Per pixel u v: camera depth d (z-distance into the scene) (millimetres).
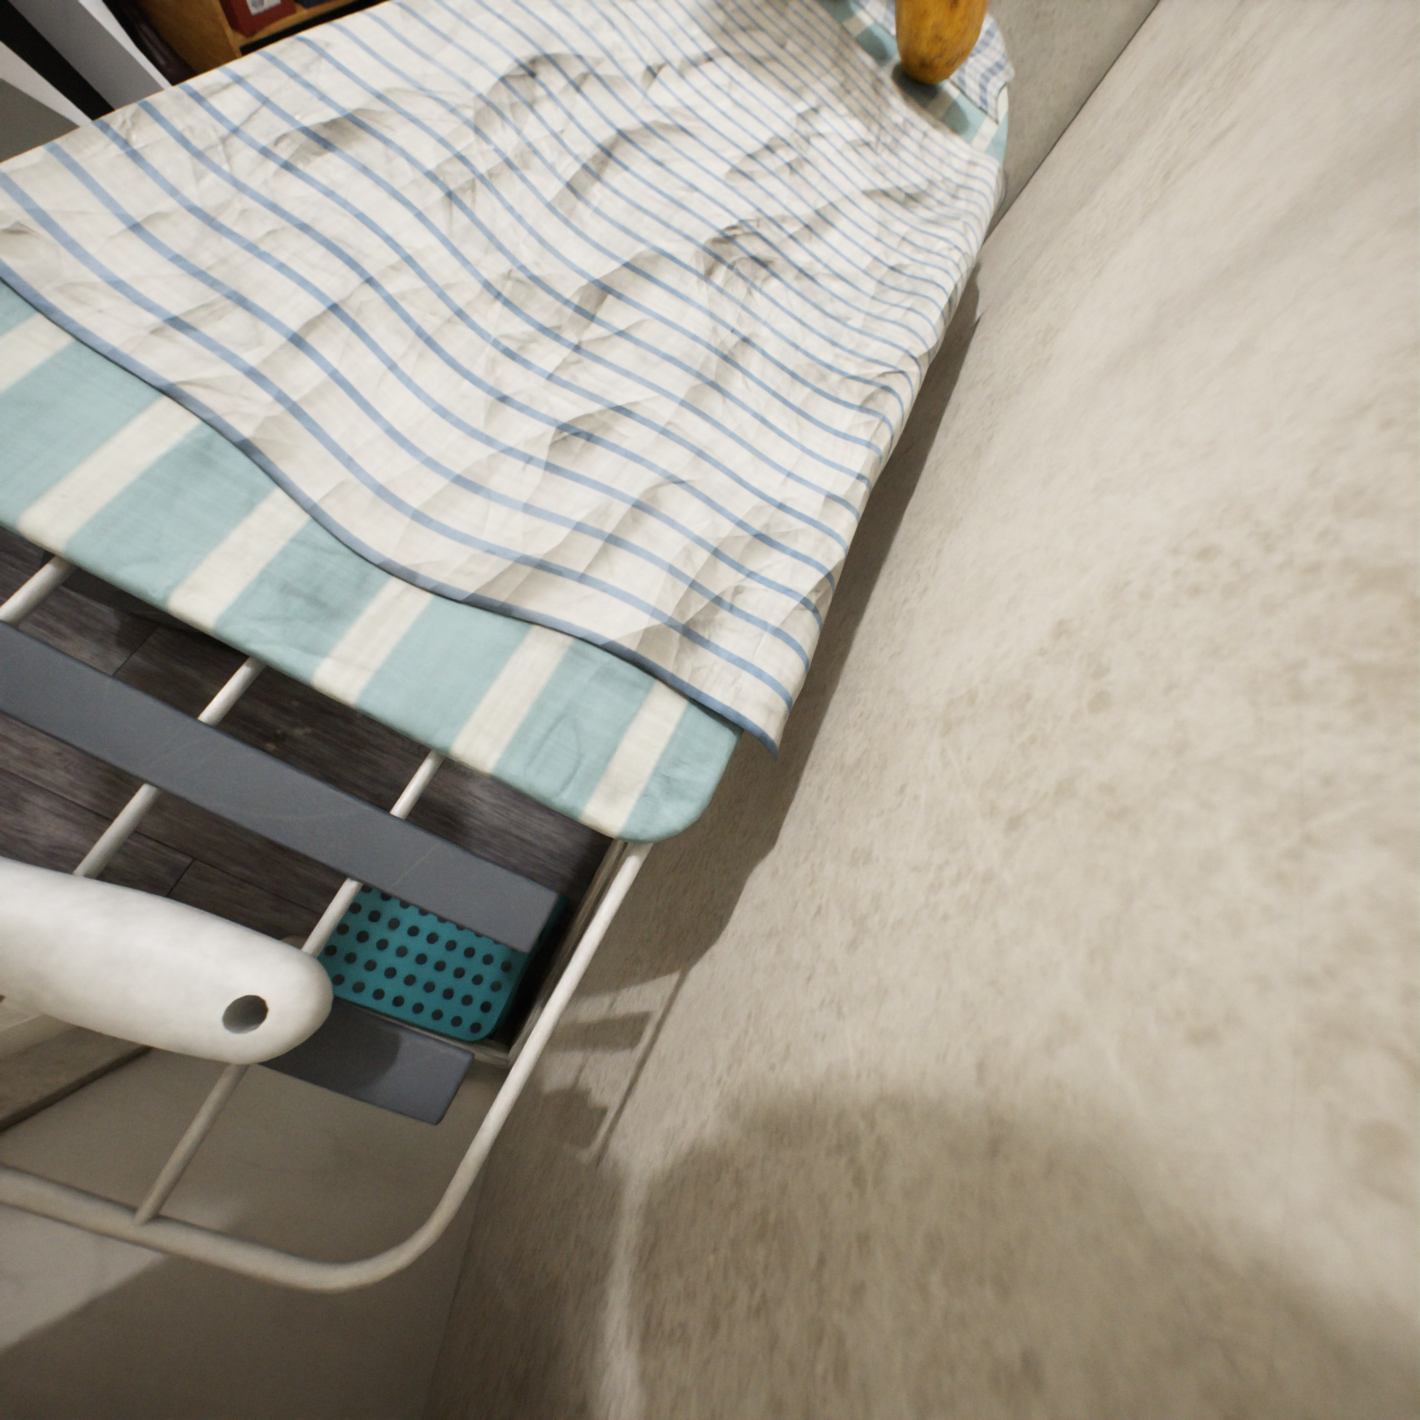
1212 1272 53
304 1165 402
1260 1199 52
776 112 268
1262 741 78
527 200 191
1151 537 123
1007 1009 96
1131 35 454
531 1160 359
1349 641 72
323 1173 404
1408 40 113
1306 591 82
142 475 127
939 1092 100
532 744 153
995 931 109
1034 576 165
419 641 147
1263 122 162
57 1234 265
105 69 265
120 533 123
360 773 836
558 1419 151
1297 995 59
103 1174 311
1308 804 68
